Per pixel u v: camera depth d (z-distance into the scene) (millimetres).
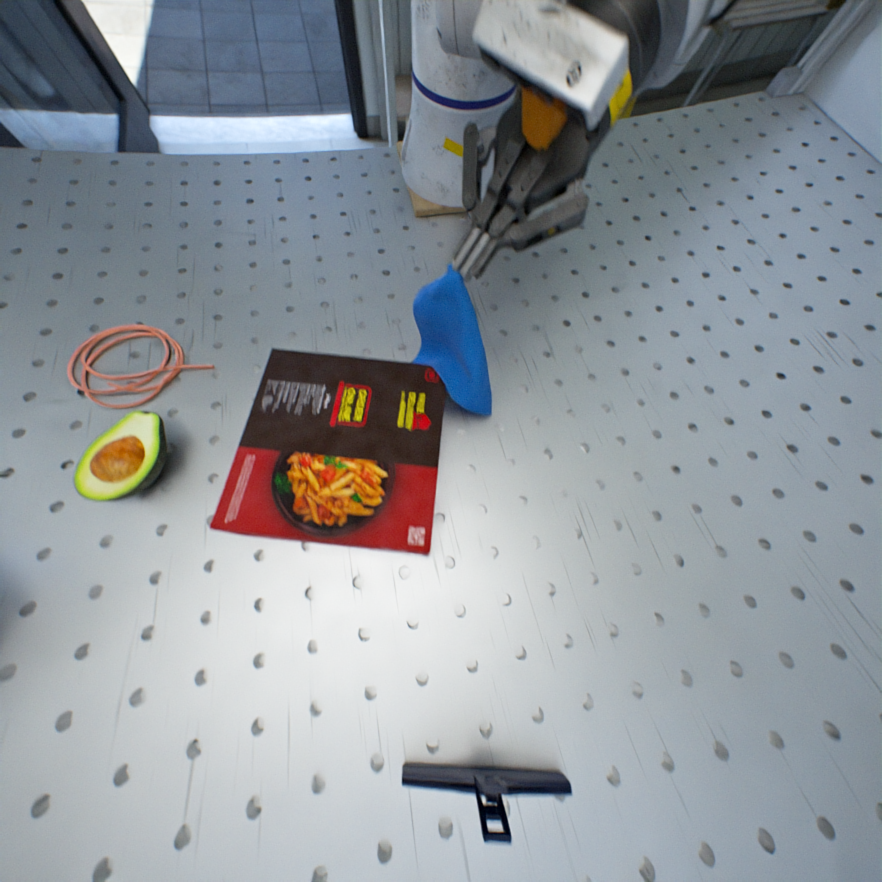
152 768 295
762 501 401
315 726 305
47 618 333
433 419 358
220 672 318
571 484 400
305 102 2001
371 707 311
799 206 601
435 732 306
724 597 359
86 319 464
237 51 2134
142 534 362
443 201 563
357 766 296
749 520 392
